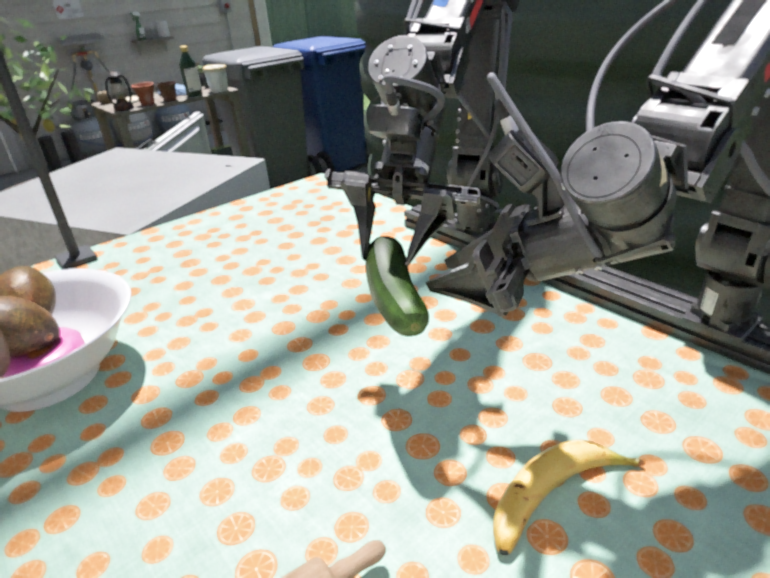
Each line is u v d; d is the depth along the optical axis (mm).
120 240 1087
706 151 394
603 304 781
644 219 379
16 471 584
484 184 865
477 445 576
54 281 772
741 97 399
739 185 584
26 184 1574
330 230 1067
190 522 517
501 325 760
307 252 991
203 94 3089
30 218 1341
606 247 423
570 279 809
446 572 460
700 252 629
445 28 623
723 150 396
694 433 573
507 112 430
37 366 644
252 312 828
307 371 699
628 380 648
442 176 1998
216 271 949
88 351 635
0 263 1481
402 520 505
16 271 708
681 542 470
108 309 749
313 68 3557
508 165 433
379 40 2116
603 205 364
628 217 375
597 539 477
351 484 543
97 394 685
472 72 826
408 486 537
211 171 1573
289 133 3605
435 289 506
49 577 477
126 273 963
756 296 640
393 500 524
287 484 548
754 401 607
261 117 3430
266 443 597
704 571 447
